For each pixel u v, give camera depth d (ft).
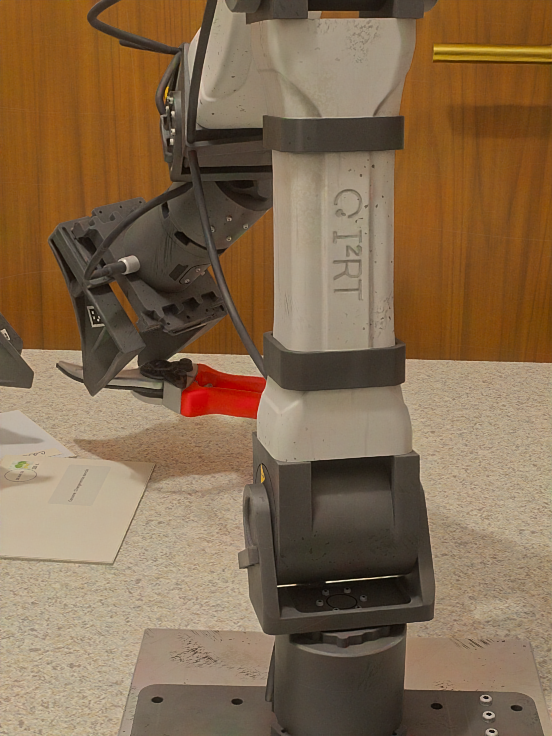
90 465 3.400
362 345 2.053
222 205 2.931
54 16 4.371
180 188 2.878
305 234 2.011
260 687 2.351
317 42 1.952
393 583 2.233
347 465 2.136
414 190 4.487
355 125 1.980
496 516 3.186
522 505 3.245
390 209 2.034
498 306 4.597
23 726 2.365
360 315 2.043
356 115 1.984
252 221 2.991
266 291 4.622
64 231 3.152
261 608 2.106
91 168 4.520
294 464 2.057
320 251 2.019
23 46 4.406
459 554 3.001
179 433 3.642
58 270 4.637
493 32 4.315
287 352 2.043
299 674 2.124
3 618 2.712
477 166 4.452
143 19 4.359
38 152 4.512
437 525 3.137
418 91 4.386
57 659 2.571
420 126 4.420
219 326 4.670
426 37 4.331
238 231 3.007
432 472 3.422
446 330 4.633
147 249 3.085
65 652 2.595
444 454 3.532
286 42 1.946
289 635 2.123
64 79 4.432
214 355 4.253
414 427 3.707
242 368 4.141
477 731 2.237
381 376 2.062
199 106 2.627
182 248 3.041
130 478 3.332
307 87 1.962
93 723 2.377
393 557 2.130
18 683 2.492
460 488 3.333
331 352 2.038
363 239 2.022
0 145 4.512
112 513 3.149
